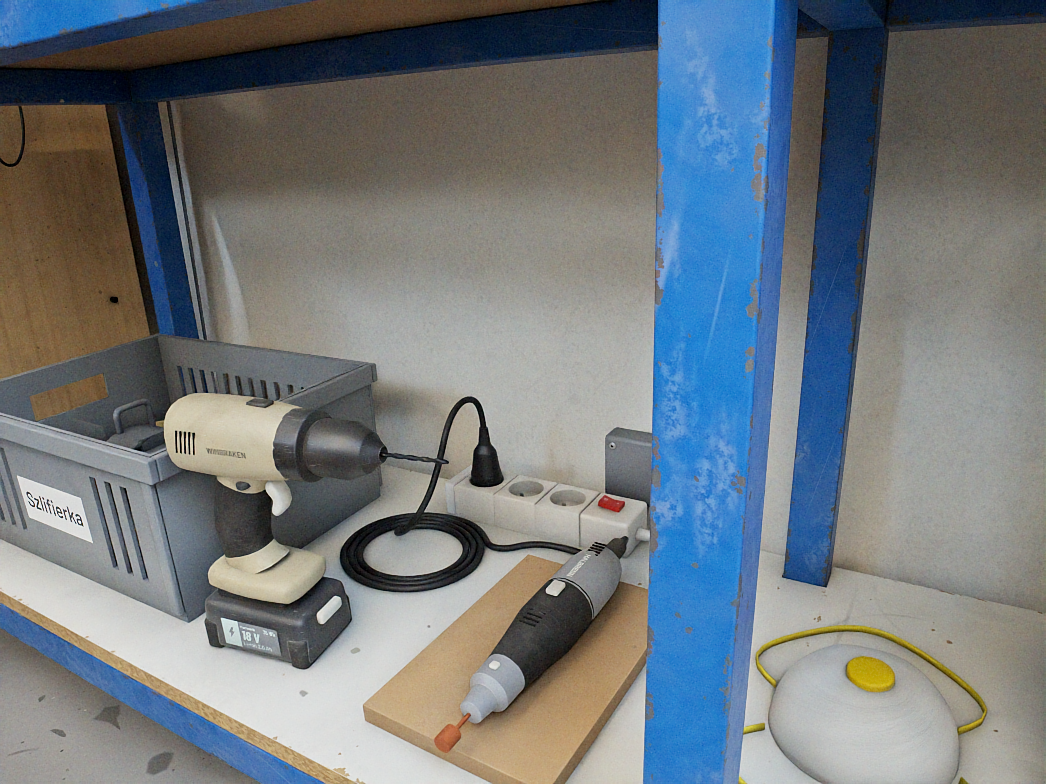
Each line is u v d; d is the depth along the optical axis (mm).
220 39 735
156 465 612
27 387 870
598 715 525
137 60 854
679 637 322
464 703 504
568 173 784
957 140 600
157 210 1020
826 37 625
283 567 619
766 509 789
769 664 590
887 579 692
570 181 786
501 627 626
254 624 609
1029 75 561
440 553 772
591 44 639
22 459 735
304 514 788
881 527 732
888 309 668
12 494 773
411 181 888
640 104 723
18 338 1011
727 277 263
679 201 263
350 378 812
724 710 322
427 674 573
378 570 745
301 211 993
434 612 675
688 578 310
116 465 627
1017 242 601
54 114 1010
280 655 608
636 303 791
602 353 831
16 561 781
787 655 599
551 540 787
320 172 955
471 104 816
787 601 668
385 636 644
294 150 966
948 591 718
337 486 829
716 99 246
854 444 721
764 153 244
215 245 1102
